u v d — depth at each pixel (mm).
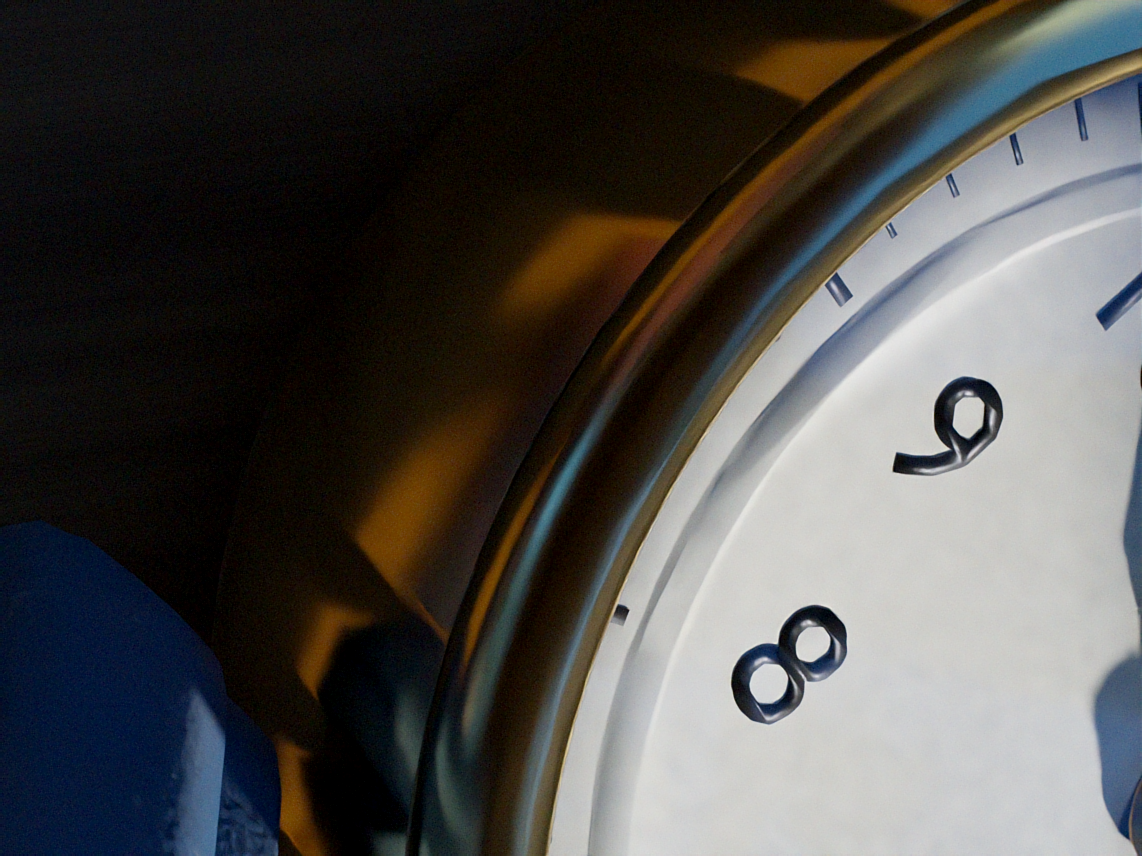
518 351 90
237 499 106
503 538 85
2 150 107
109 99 107
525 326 90
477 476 88
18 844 77
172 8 107
